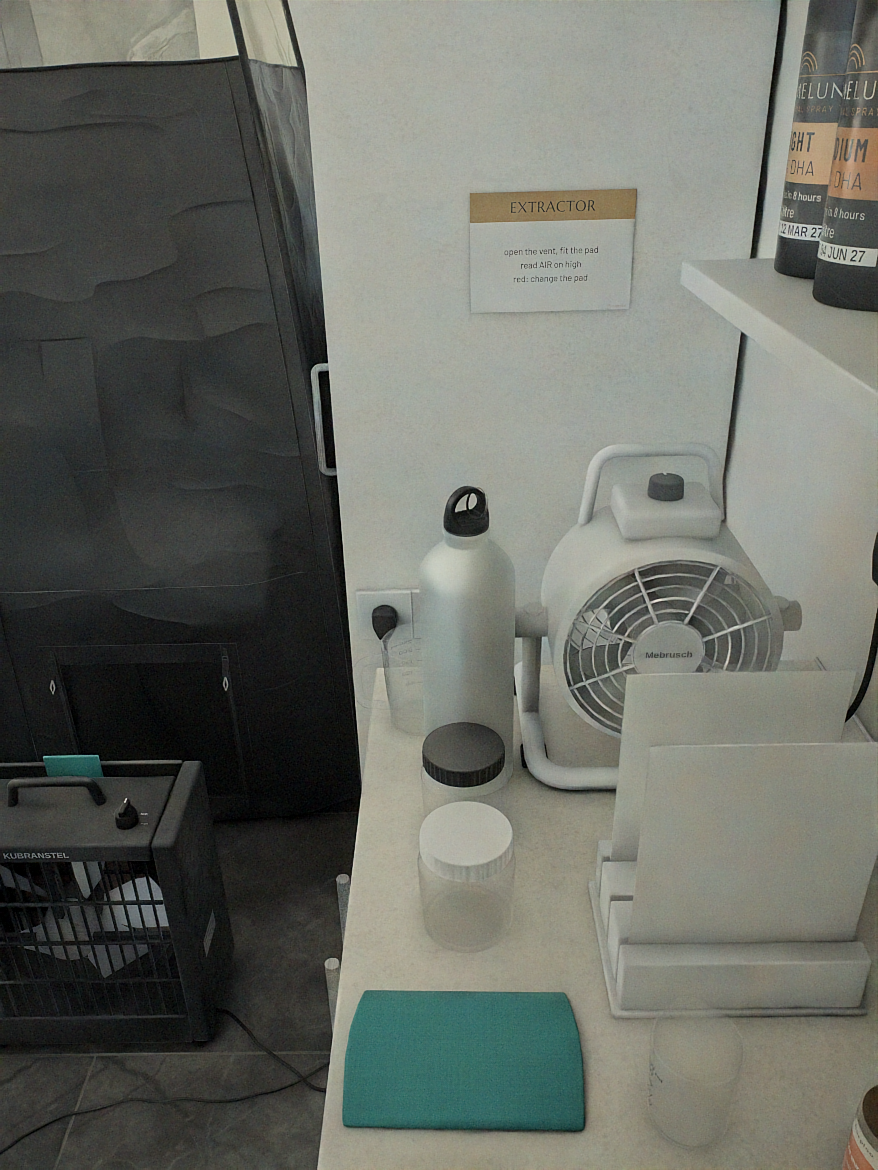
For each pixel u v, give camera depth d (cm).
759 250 121.4
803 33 105.2
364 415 131.6
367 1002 63.5
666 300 124.1
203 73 157.2
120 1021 155.4
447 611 74.9
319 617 188.2
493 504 137.6
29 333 164.9
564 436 132.8
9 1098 153.0
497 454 134.1
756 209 122.3
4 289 161.6
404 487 136.5
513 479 135.8
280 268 166.1
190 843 146.9
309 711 196.1
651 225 119.8
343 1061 60.6
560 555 84.8
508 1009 62.8
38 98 153.8
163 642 184.6
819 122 67.5
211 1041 161.3
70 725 193.3
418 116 114.2
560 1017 62.1
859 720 91.4
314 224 219.9
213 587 179.9
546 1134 56.0
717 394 129.9
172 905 143.1
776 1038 61.3
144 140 158.4
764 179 119.0
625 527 76.5
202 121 158.9
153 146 158.8
